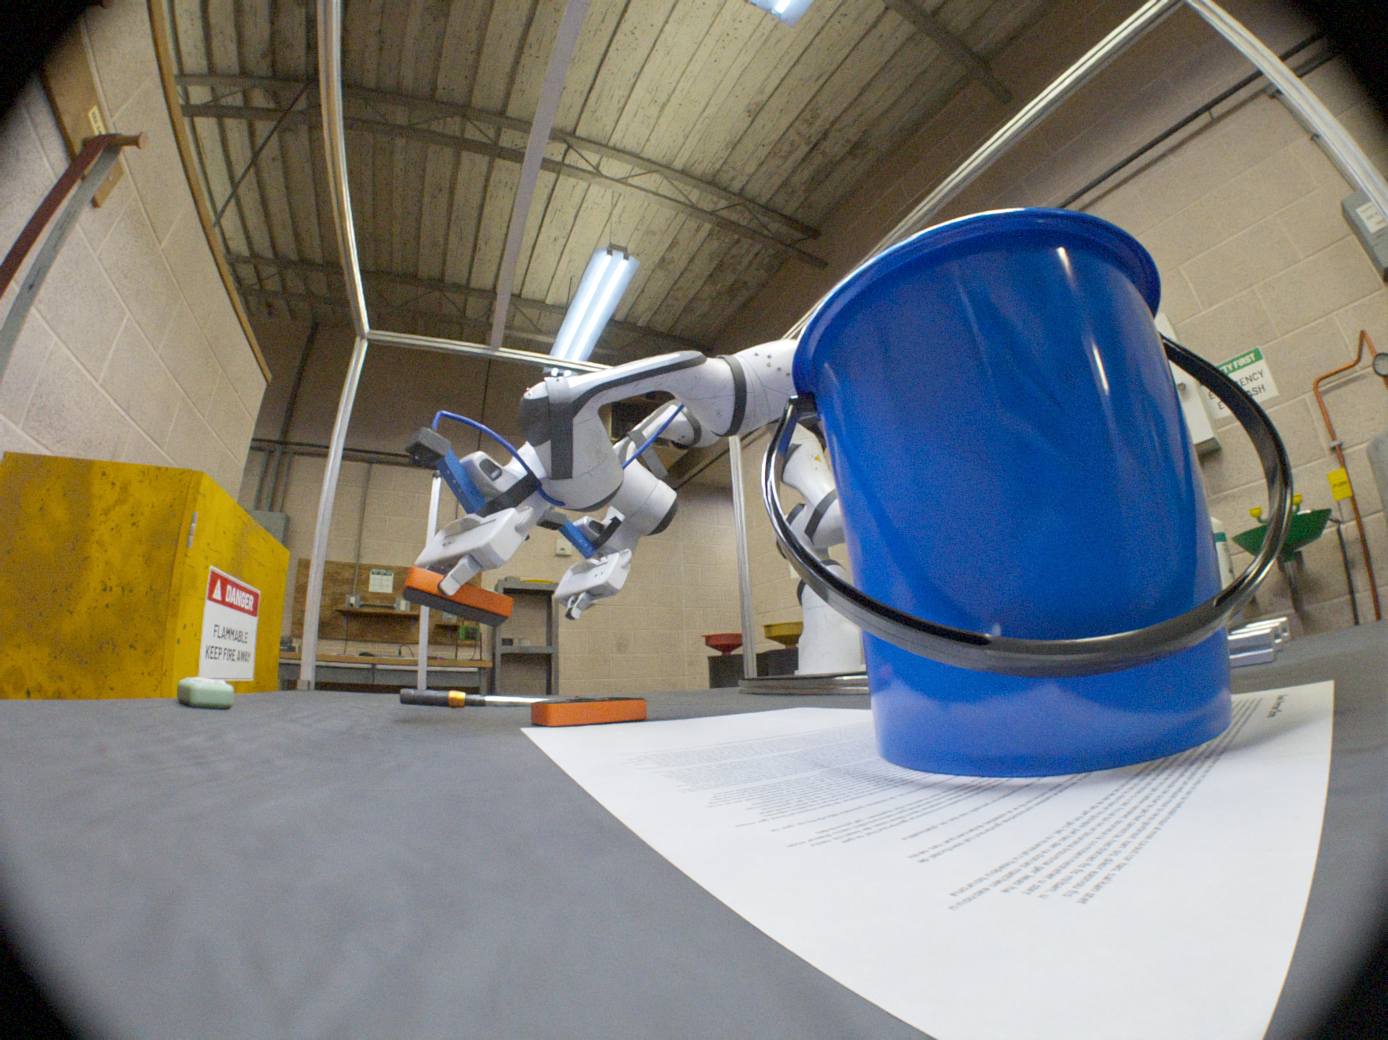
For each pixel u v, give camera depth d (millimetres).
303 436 3369
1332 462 840
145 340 851
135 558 547
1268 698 189
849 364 283
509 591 3849
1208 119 1020
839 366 294
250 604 876
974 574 211
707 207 3000
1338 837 51
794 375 357
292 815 149
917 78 2044
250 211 2391
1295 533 781
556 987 71
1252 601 986
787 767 273
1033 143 1731
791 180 2790
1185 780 124
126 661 506
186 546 597
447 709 749
